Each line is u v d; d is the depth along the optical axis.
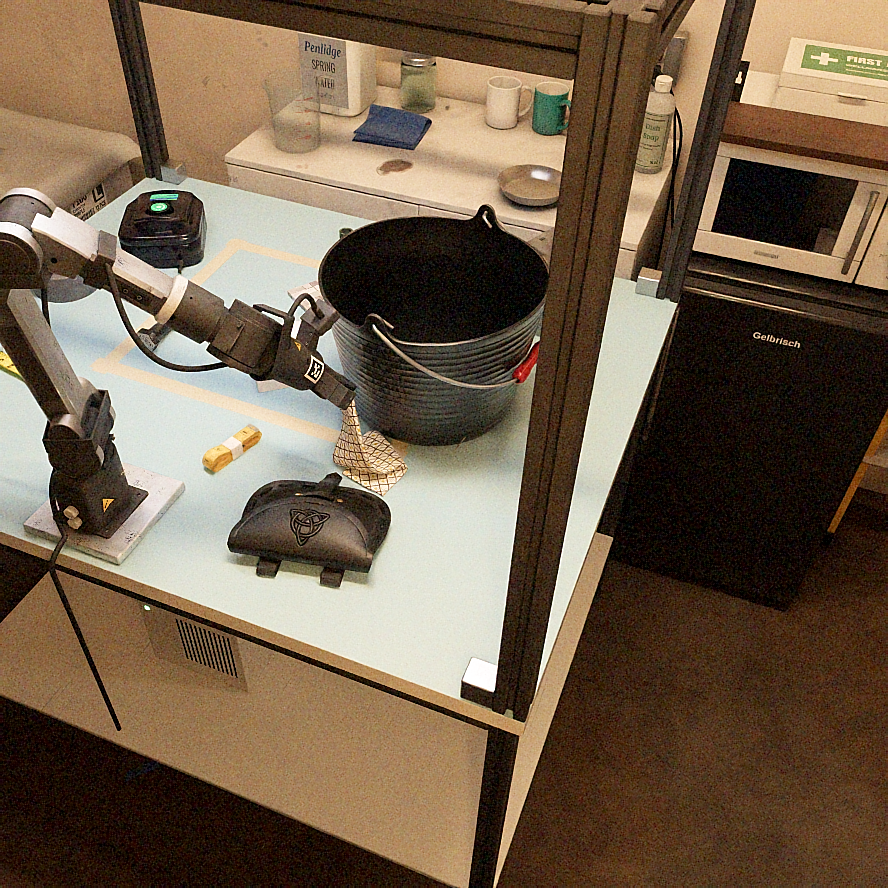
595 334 0.641
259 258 1.702
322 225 1.798
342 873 1.738
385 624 1.105
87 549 1.163
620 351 1.524
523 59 0.534
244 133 2.521
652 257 2.185
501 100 2.051
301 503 1.178
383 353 1.184
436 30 0.544
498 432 1.366
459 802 1.612
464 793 1.624
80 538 1.171
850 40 1.849
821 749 1.959
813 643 2.159
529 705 1.005
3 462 1.288
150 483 1.246
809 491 1.945
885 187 1.594
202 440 1.333
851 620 2.211
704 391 1.874
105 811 1.812
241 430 1.319
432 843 1.558
